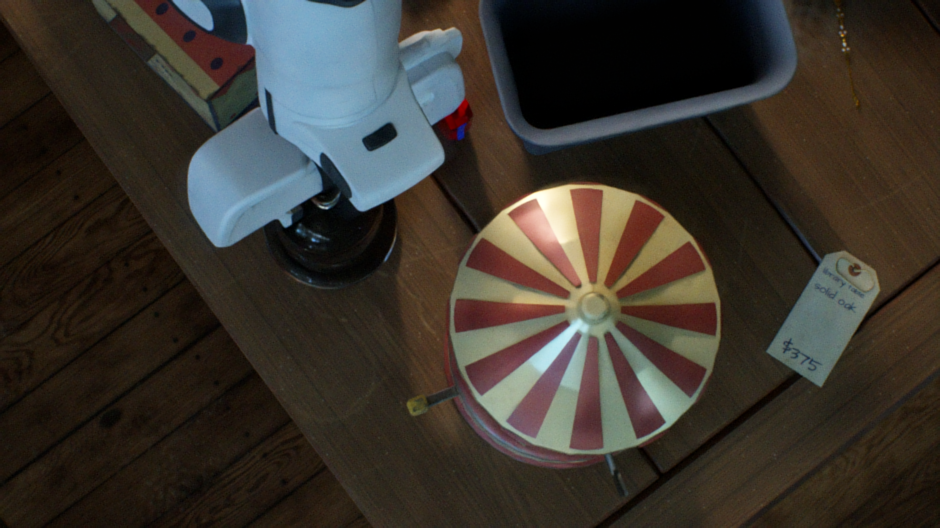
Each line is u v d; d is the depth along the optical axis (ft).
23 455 7.264
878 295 4.982
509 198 4.972
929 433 7.455
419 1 5.041
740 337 4.947
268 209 4.303
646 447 4.893
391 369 4.888
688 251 4.304
